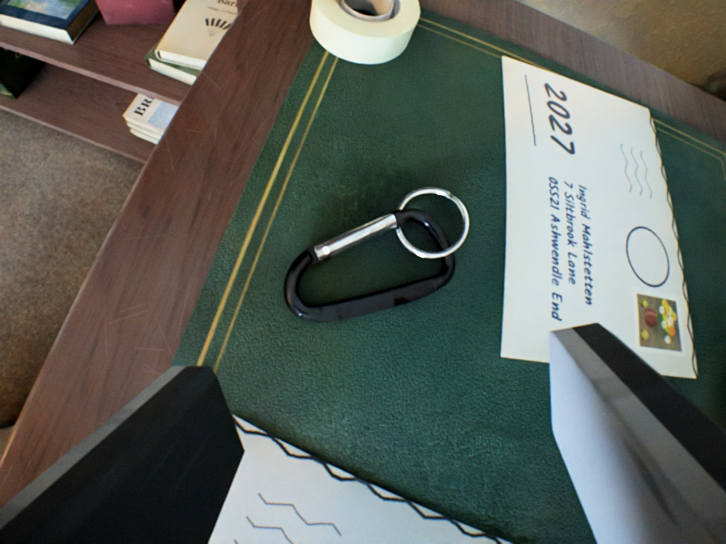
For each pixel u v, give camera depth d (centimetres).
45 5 53.7
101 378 11.5
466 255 15.6
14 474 9.8
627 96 21.8
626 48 56.3
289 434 11.8
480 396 13.3
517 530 11.4
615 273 16.2
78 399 11.1
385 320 14.0
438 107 18.5
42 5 53.6
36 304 72.9
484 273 15.4
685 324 15.8
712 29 47.8
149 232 13.9
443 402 13.0
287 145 16.3
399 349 13.6
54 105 83.4
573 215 17.1
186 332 12.6
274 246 14.5
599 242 16.7
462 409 13.0
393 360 13.4
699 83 56.3
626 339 15.0
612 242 16.8
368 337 13.6
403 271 14.9
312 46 18.8
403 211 15.2
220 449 5.4
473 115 18.7
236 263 13.9
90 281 12.8
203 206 14.7
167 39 52.1
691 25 48.6
